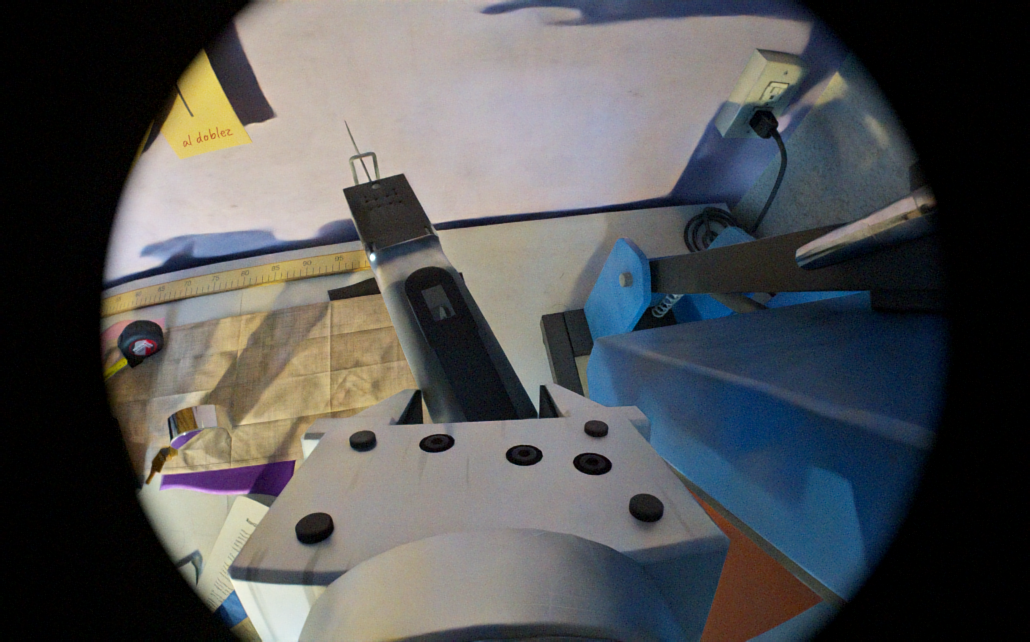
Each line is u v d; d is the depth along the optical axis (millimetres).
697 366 114
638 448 84
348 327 504
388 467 76
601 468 76
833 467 66
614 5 339
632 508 62
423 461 78
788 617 302
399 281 172
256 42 294
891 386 68
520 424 95
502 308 536
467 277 553
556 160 525
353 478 71
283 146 408
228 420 408
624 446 85
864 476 59
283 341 487
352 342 495
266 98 350
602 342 193
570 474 75
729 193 672
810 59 417
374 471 74
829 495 67
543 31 355
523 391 153
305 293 521
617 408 119
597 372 206
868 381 74
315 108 377
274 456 426
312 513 58
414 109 408
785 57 402
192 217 461
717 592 312
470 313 155
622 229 614
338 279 534
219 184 428
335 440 85
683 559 55
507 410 139
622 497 68
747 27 373
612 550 50
